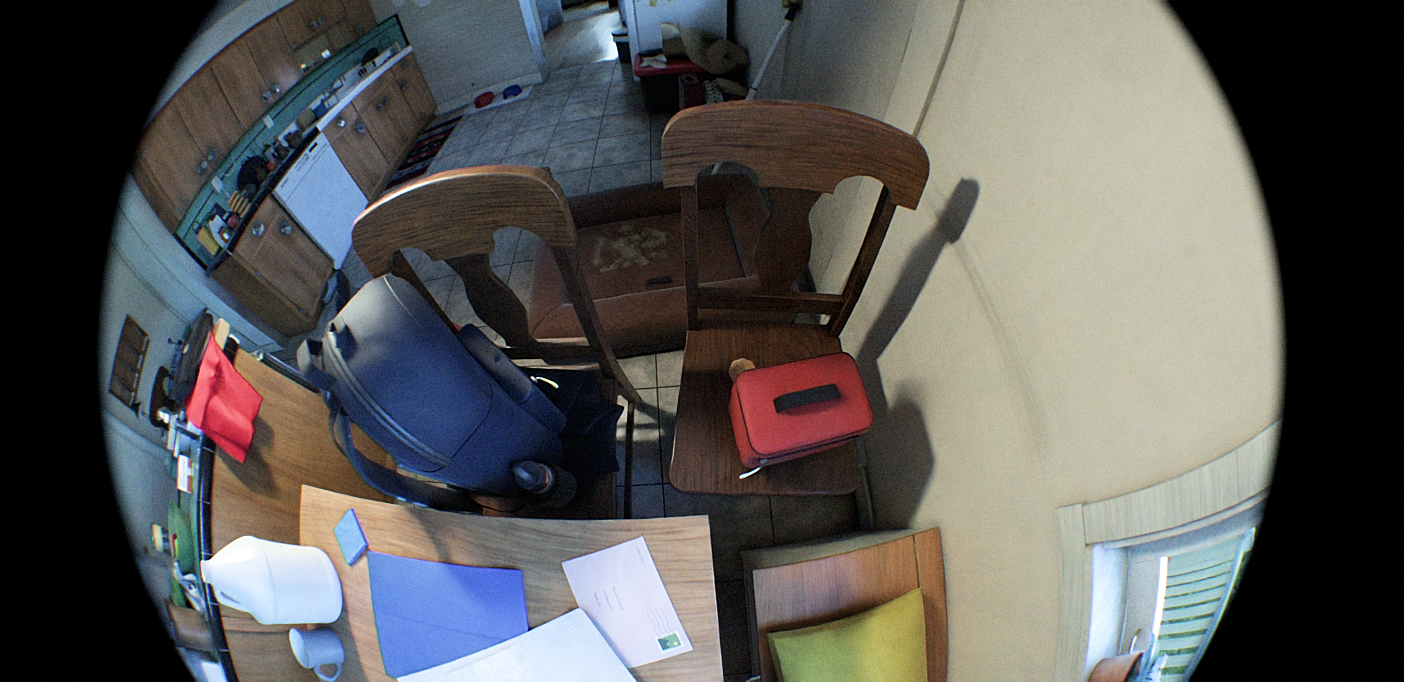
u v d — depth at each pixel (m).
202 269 0.655
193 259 0.556
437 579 0.379
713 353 0.856
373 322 0.317
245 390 0.454
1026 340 0.417
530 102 2.446
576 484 0.713
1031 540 0.367
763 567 0.654
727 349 0.860
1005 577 0.407
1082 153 0.228
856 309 1.073
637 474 1.175
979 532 0.509
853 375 0.630
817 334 0.870
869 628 0.507
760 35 1.457
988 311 0.506
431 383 0.349
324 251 1.517
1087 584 0.207
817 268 1.379
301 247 1.305
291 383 0.679
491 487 0.530
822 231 1.295
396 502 1.107
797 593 0.614
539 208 0.439
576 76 2.642
